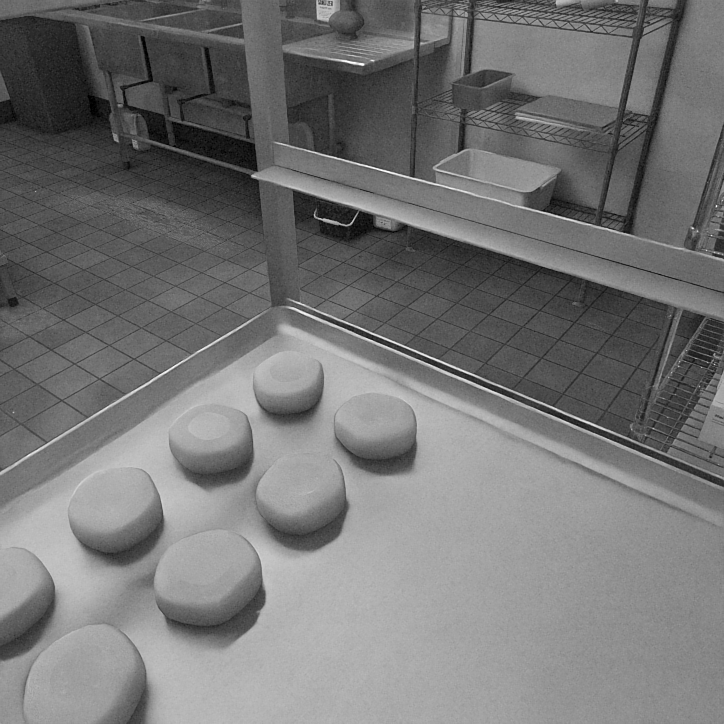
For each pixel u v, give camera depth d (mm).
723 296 445
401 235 3526
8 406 2429
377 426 554
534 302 2975
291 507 487
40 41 4576
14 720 391
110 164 4409
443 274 3186
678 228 2986
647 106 2827
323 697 400
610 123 2650
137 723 389
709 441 1341
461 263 3273
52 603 453
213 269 3245
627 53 2777
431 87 3395
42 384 2531
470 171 3393
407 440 554
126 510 485
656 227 3043
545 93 3061
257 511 516
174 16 3718
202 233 3565
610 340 2733
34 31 4521
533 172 3199
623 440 554
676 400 2425
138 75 3795
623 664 415
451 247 3410
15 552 456
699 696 399
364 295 3036
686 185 2881
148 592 460
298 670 414
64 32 4681
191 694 403
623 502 521
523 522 506
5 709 396
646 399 1328
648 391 1316
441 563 477
